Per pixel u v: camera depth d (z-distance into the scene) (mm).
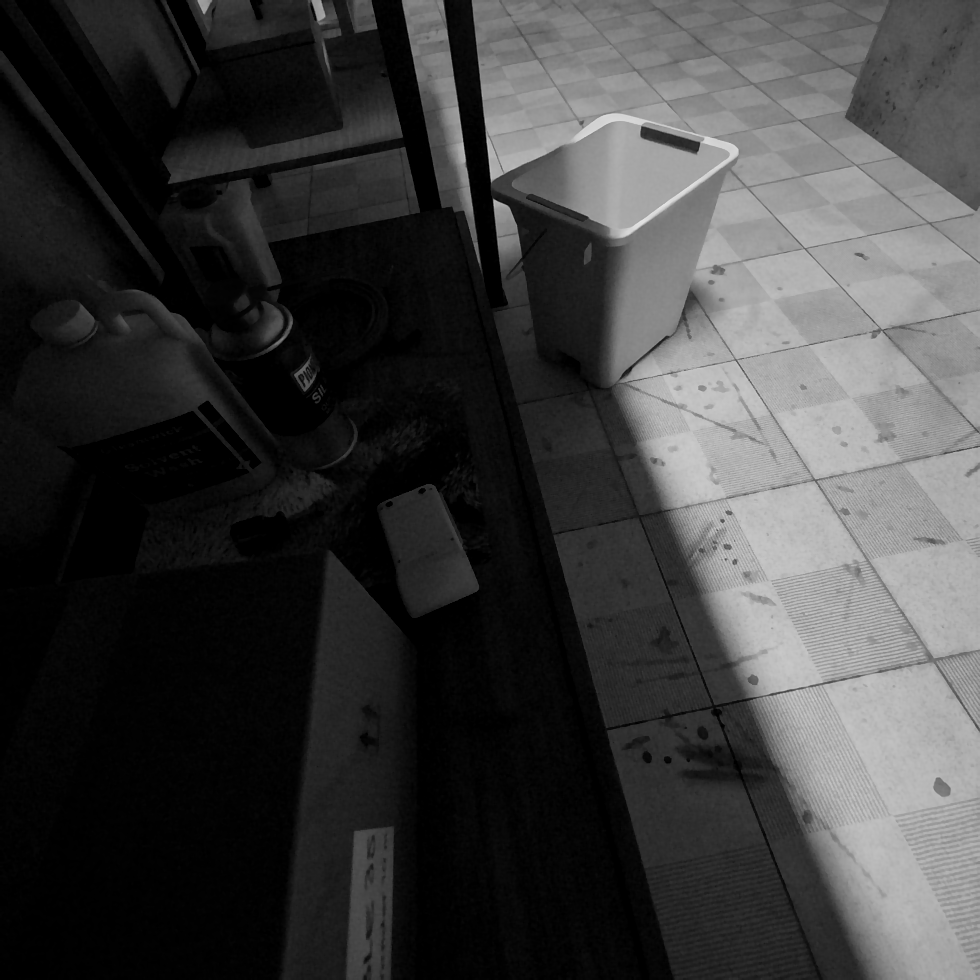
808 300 1069
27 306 685
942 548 745
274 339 512
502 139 1639
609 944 379
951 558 736
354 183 1579
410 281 877
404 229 973
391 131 1006
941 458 828
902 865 555
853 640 688
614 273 760
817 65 1695
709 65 1788
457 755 461
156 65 1181
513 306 1163
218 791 249
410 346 782
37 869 238
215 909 223
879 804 587
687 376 987
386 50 866
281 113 992
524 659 502
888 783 597
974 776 592
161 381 485
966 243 1116
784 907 546
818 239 1179
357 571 575
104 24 1005
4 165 696
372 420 702
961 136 1171
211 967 212
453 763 458
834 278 1099
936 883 544
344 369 762
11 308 660
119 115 876
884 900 541
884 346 975
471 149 891
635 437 918
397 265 908
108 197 905
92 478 735
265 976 208
